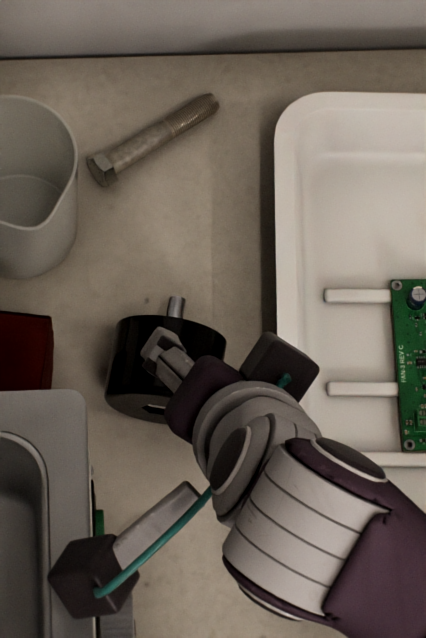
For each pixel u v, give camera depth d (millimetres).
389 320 924
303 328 907
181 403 655
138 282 928
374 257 936
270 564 507
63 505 685
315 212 944
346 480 504
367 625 509
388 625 507
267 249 938
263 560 509
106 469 891
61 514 683
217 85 972
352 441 899
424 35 976
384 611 507
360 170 954
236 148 959
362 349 917
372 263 935
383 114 924
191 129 961
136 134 959
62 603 671
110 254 933
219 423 618
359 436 900
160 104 966
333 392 902
